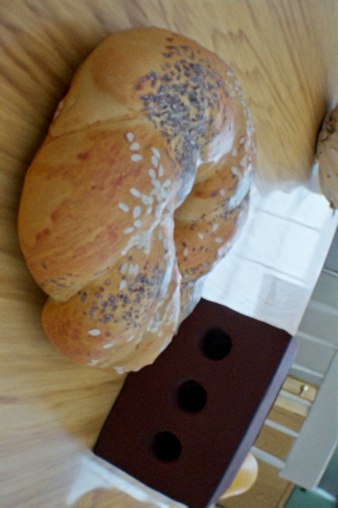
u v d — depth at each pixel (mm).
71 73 97
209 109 98
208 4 135
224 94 100
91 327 100
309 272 550
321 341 970
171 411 170
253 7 163
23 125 90
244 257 267
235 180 125
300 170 321
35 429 134
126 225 89
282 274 392
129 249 97
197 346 175
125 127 87
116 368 122
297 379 2370
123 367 122
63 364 136
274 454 1564
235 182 125
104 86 85
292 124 263
